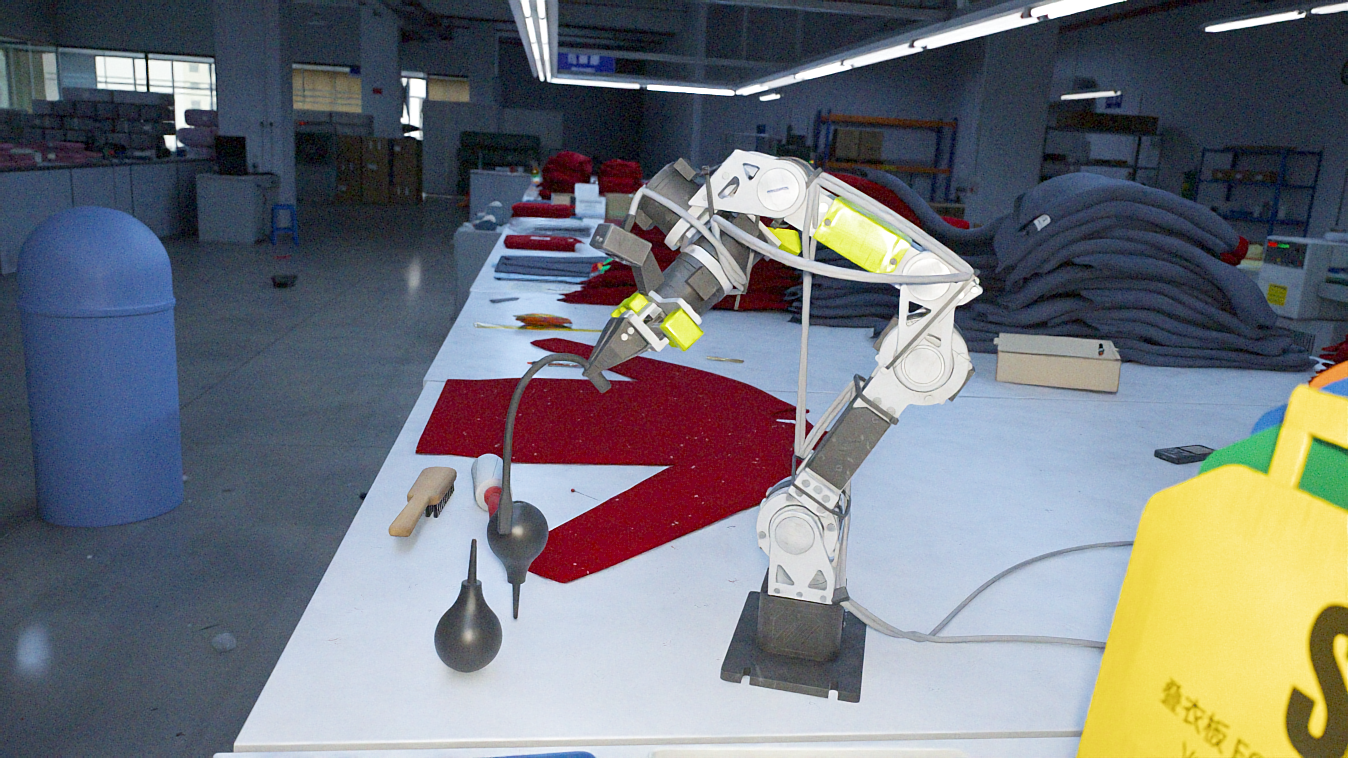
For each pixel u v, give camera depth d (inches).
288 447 170.12
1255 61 488.22
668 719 33.12
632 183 294.72
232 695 95.62
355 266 398.99
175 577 119.42
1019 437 70.76
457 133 872.31
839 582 36.73
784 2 170.72
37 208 334.22
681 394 75.62
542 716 32.85
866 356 96.59
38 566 120.07
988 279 113.26
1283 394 90.97
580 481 55.87
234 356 233.52
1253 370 101.80
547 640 37.86
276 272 369.69
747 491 54.82
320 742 30.77
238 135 482.58
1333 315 284.29
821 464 35.65
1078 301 100.32
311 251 438.04
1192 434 74.59
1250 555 16.96
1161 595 19.00
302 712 32.24
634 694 34.51
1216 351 100.75
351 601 40.01
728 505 52.38
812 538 35.93
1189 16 540.50
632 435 64.11
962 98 839.83
